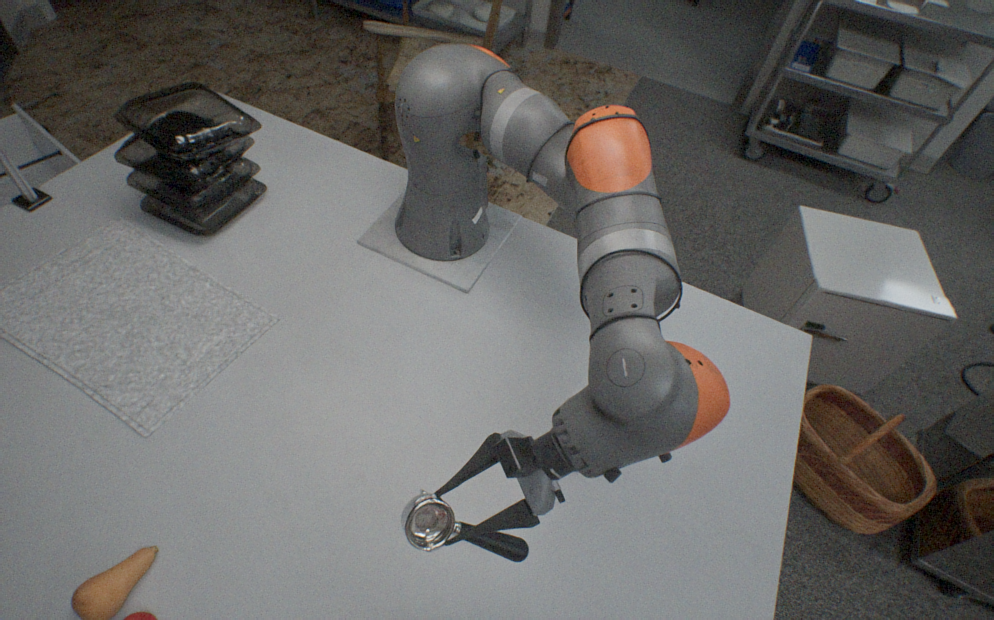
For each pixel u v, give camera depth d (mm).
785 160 3224
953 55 2692
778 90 3344
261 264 1268
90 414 1006
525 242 1397
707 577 930
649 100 3505
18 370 1047
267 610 839
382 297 1241
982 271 2767
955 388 2282
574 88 3509
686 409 587
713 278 2551
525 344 1197
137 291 1183
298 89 3203
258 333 1145
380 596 866
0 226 1266
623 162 747
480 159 1326
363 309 1215
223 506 928
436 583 885
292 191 1434
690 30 4222
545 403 1110
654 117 3383
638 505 997
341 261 1297
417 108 1029
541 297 1286
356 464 995
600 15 4236
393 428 1045
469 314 1234
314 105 3117
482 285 1292
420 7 3549
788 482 1053
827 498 1801
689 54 3965
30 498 907
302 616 839
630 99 3490
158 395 1037
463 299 1260
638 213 729
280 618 834
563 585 901
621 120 769
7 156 1224
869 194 3016
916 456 1776
